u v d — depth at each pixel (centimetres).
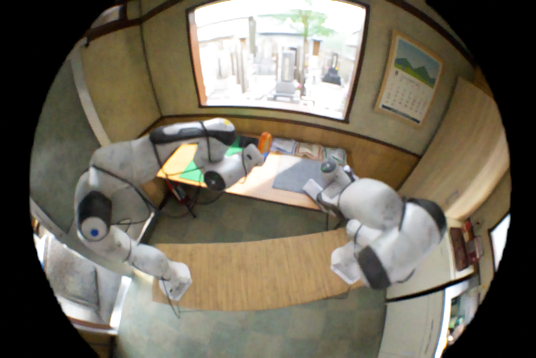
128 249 33.4
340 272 71.2
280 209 172.9
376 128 102.5
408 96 70.8
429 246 16.4
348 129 111.8
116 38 39.1
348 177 56.3
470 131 36.7
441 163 72.8
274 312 106.5
